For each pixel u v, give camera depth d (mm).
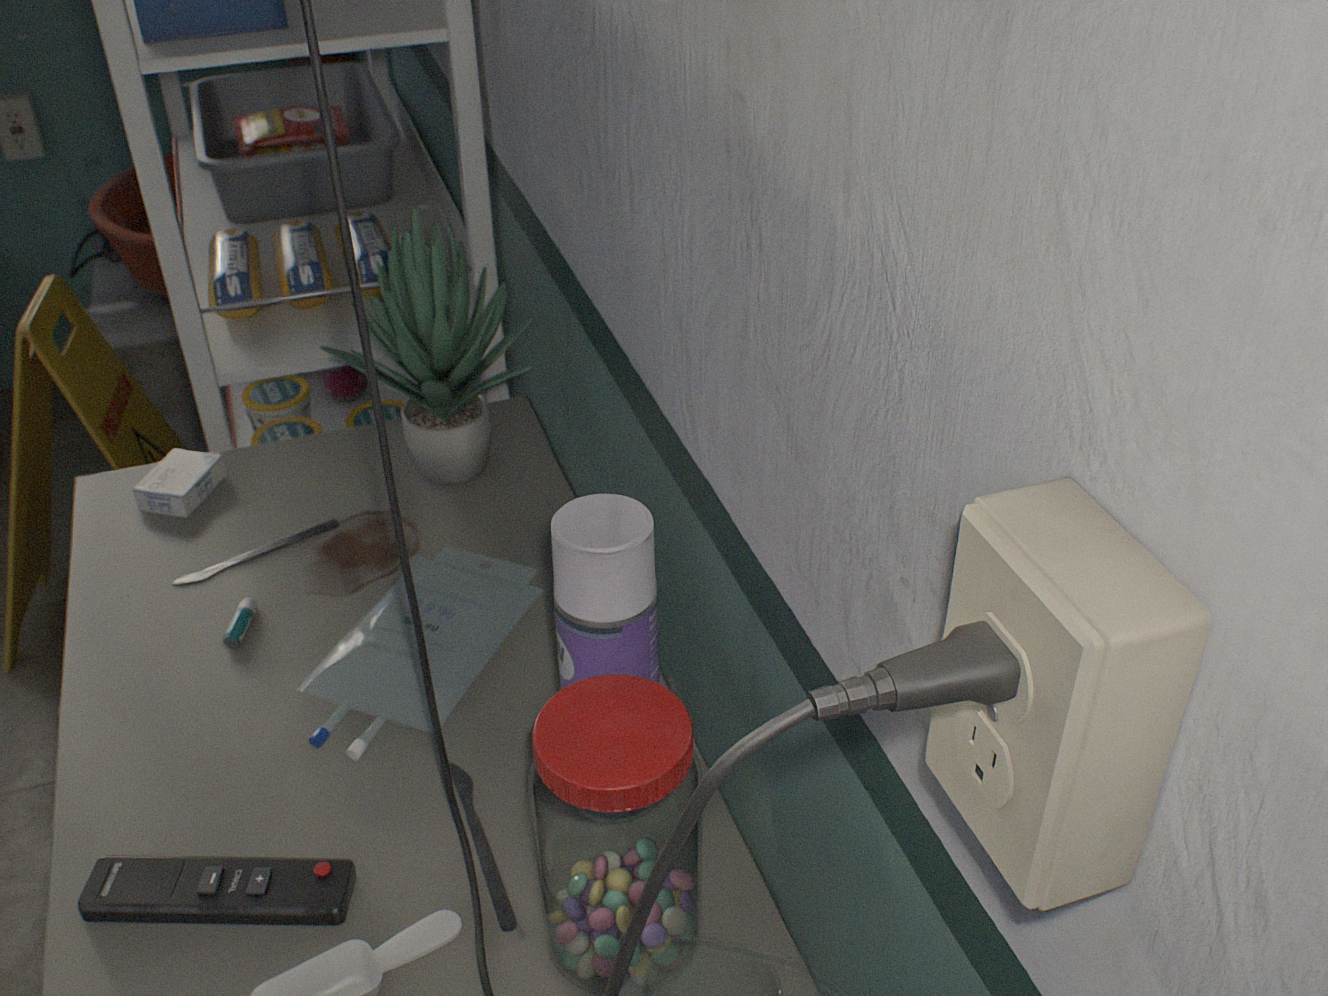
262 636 1043
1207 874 381
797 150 561
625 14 760
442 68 1464
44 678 2168
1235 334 325
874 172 496
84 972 790
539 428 1294
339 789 908
